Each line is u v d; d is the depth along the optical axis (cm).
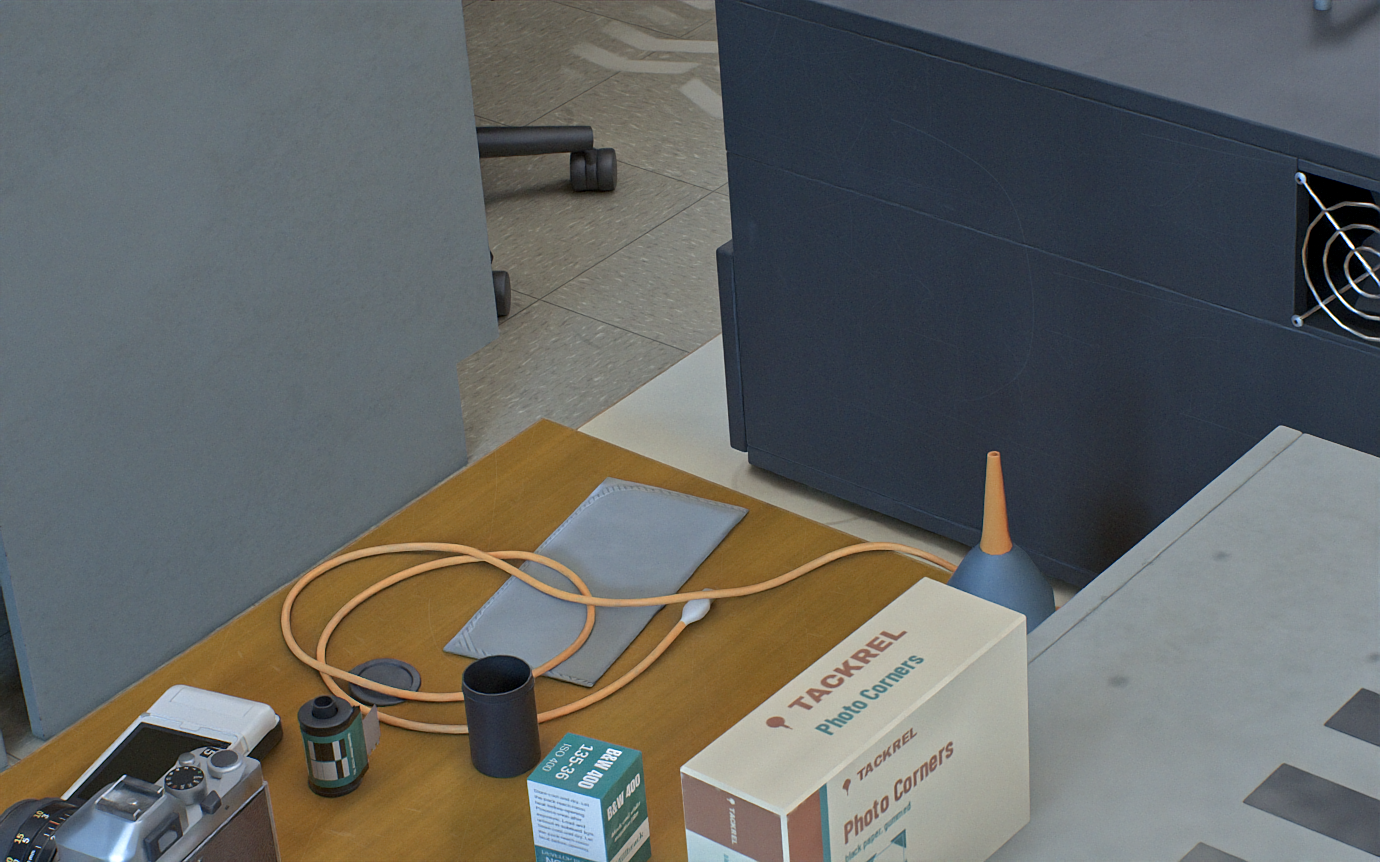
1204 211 159.2
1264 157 155.6
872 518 184.3
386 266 340.1
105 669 325.6
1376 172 151.9
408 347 346.2
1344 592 92.0
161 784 153.5
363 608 176.7
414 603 176.8
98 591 321.8
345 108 328.9
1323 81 158.1
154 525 325.1
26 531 312.3
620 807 154.0
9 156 297.6
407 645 173.6
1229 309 161.0
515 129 403.1
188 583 331.1
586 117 426.1
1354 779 85.1
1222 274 160.2
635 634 172.9
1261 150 155.5
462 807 162.0
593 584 176.7
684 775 77.2
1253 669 89.3
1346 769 85.4
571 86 433.9
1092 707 88.4
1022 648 81.6
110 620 324.2
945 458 177.7
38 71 297.4
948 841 81.6
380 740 166.9
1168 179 159.8
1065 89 161.4
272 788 164.2
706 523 180.9
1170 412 166.2
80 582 319.6
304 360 334.8
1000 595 158.9
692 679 169.5
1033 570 159.9
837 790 77.0
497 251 398.1
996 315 170.8
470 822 160.9
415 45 334.0
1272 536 94.5
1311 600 91.8
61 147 302.1
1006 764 82.7
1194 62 160.6
